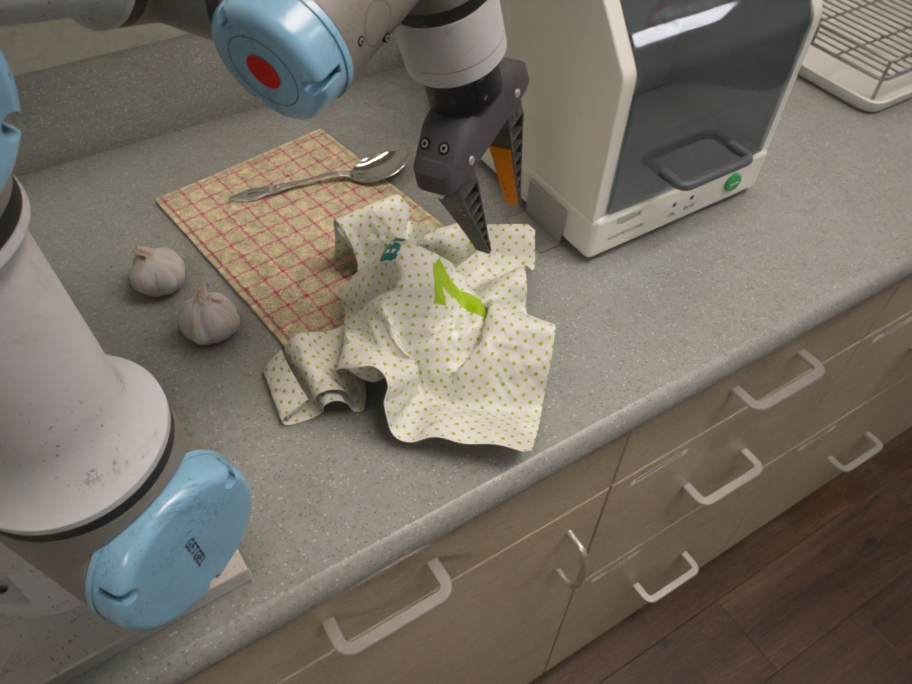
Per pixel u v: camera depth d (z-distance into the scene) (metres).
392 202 0.697
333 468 0.595
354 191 0.821
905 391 1.315
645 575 1.177
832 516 1.582
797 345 0.822
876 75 0.927
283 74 0.327
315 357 0.622
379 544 0.554
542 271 0.749
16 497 0.302
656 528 1.020
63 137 0.831
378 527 0.562
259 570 0.538
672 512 1.010
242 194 0.810
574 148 0.694
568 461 0.622
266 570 0.538
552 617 1.036
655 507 0.948
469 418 0.612
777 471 1.191
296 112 0.348
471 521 0.657
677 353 0.681
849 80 0.996
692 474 0.939
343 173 0.825
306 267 0.740
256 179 0.832
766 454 1.077
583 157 0.688
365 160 0.845
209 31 0.360
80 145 0.847
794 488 1.362
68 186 0.823
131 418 0.322
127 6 0.349
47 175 0.835
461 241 0.669
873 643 1.410
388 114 0.930
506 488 0.595
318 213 0.795
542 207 0.773
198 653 0.504
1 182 0.208
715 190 0.791
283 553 0.547
